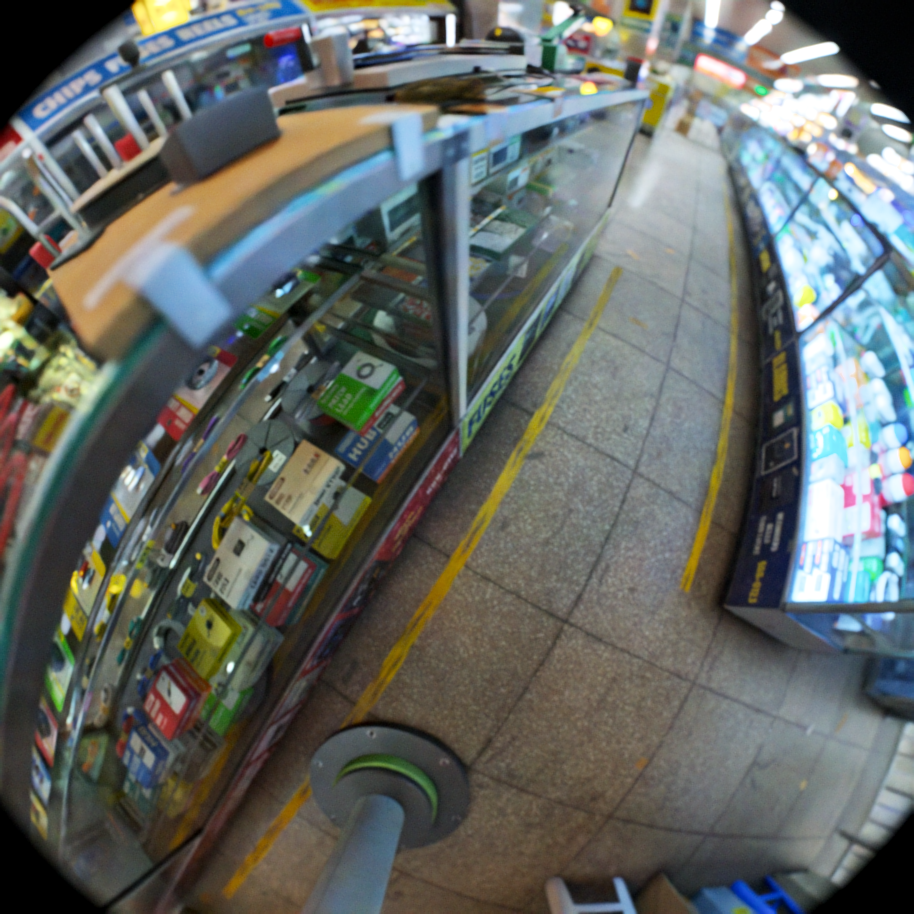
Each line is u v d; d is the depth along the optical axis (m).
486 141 0.225
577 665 0.866
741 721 0.732
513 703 0.833
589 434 1.115
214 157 0.124
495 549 0.993
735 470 1.061
